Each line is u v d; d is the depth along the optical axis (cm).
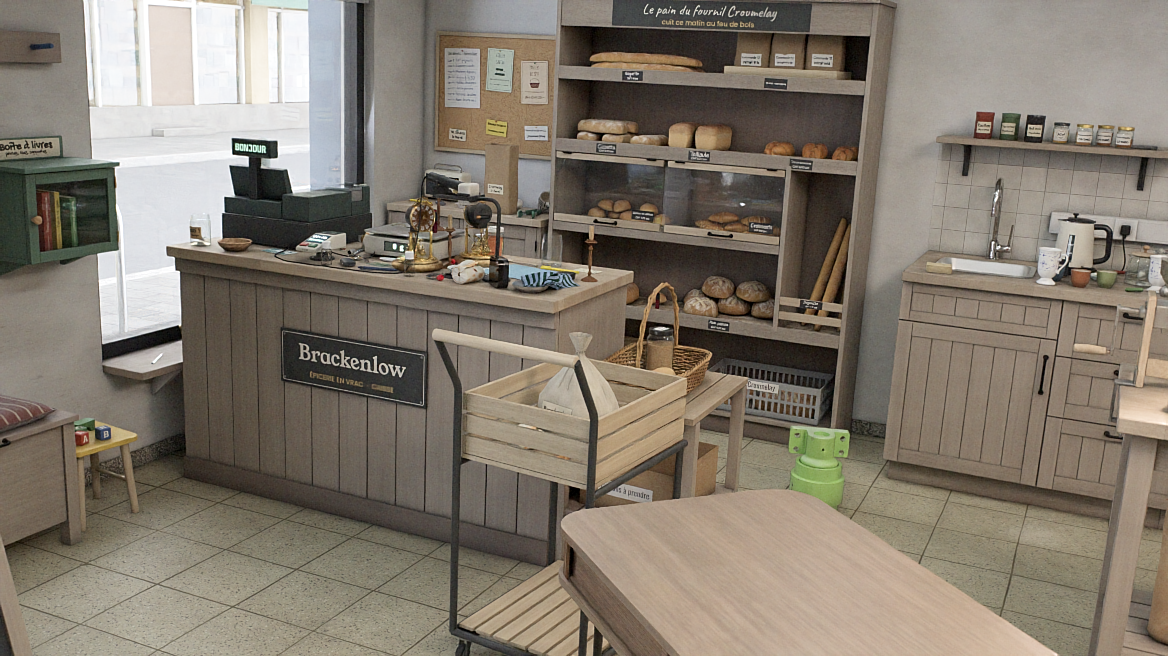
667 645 185.5
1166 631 294.1
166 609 343.2
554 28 565.9
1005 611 367.8
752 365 550.2
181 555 379.5
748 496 249.8
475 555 390.1
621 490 377.9
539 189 586.7
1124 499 275.4
